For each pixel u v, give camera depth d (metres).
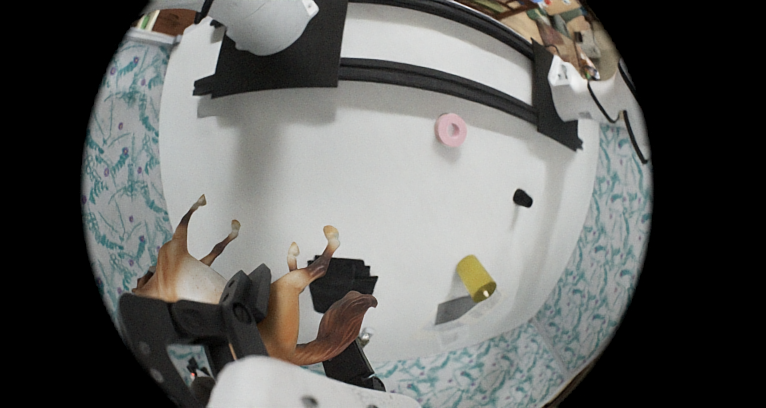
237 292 0.062
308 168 0.414
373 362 0.680
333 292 0.499
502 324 0.692
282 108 0.372
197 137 0.370
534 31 0.939
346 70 0.321
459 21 0.307
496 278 0.554
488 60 0.347
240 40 0.227
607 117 0.140
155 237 0.344
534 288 0.625
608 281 0.235
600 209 0.417
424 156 0.417
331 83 0.322
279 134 0.388
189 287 0.072
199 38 0.272
